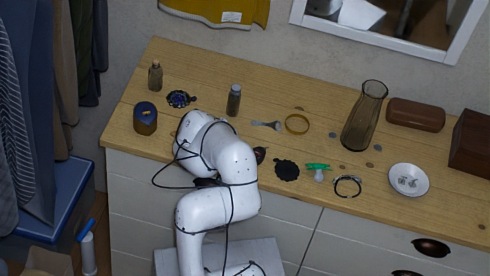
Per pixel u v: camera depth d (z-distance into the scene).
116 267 2.222
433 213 1.666
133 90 1.794
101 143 1.686
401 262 1.804
